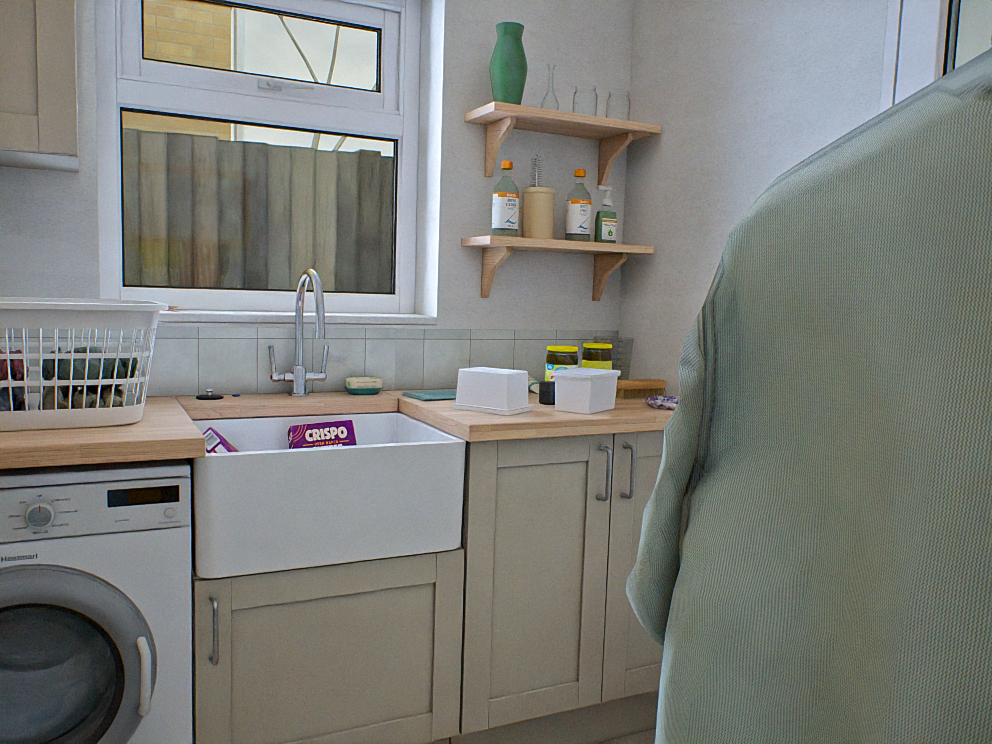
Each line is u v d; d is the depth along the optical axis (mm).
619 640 2171
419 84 2553
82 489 1558
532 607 2048
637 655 2214
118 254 2230
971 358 270
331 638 1822
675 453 397
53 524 1542
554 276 2632
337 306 2513
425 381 2466
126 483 1592
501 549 1991
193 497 1675
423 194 2545
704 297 2377
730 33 2264
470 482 1925
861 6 1884
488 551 1966
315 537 1757
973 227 271
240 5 2328
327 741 1836
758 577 364
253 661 1750
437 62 2428
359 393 2293
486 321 2543
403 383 2436
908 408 291
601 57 2622
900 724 289
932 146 284
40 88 1681
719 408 381
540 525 2033
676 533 406
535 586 2045
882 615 301
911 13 1774
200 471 1645
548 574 2059
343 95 2470
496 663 2019
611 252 2536
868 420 312
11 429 1603
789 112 2081
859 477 320
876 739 301
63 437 1561
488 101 2467
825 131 1982
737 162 2248
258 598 1732
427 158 2511
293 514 1729
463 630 1968
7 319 1553
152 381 2129
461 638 1959
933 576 278
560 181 2605
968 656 267
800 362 349
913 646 284
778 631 359
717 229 2324
